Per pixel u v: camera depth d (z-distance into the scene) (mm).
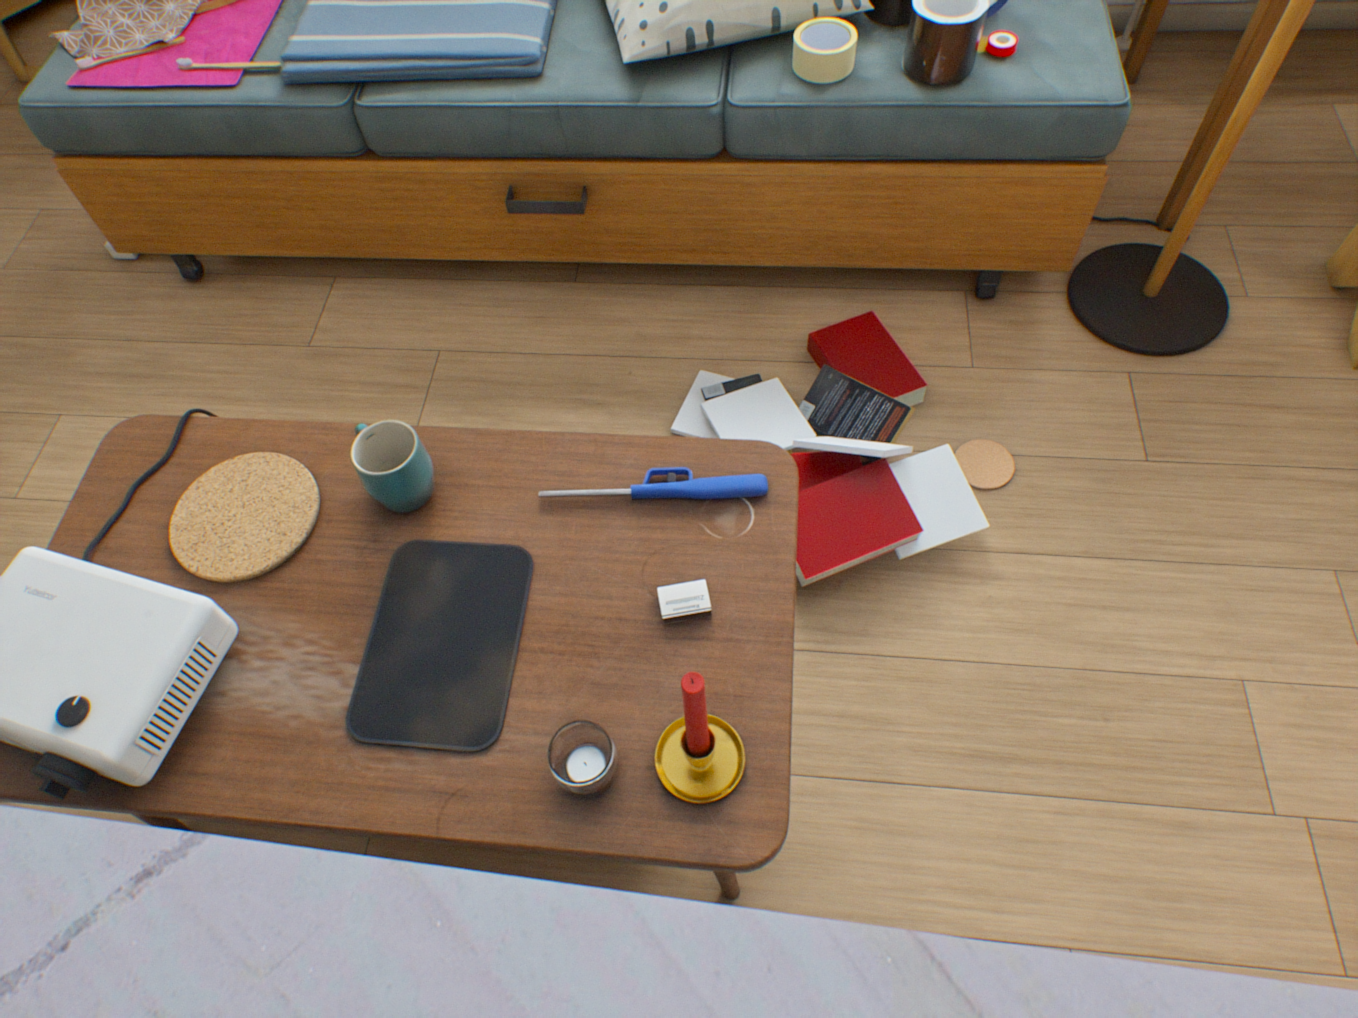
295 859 520
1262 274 1758
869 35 1538
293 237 1828
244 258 1995
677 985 472
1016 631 1417
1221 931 1182
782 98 1475
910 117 1460
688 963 477
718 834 886
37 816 544
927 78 1442
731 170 1586
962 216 1616
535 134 1559
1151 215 1862
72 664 930
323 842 1325
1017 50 1486
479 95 1535
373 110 1560
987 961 468
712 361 1746
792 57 1520
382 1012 476
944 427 1627
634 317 1820
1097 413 1618
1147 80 2086
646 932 487
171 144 1659
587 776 904
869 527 1415
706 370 1735
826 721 1364
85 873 524
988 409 1640
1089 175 1520
